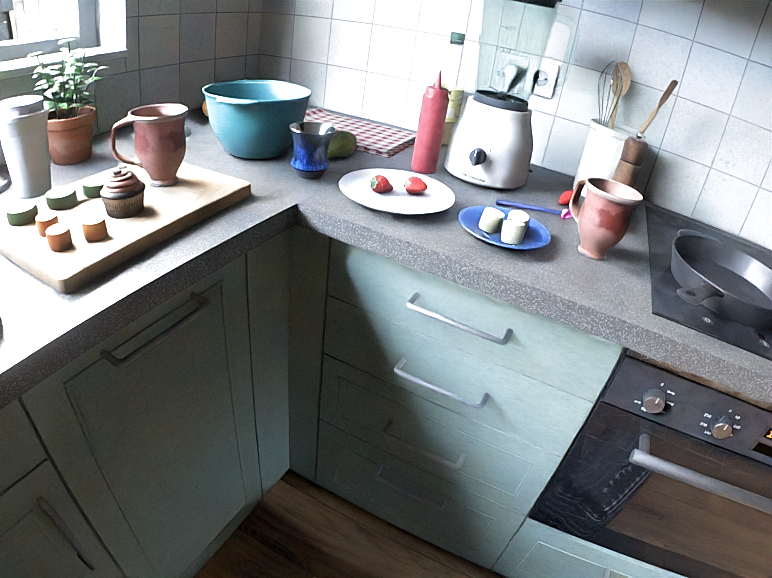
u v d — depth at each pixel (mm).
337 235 736
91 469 554
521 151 879
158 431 671
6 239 506
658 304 621
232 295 740
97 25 937
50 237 488
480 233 716
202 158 872
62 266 477
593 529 824
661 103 846
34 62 753
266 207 718
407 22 1111
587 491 789
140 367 596
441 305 754
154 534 733
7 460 421
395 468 1003
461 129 897
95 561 599
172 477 740
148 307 525
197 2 1049
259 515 1201
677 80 893
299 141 791
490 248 701
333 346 913
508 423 801
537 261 687
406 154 1043
